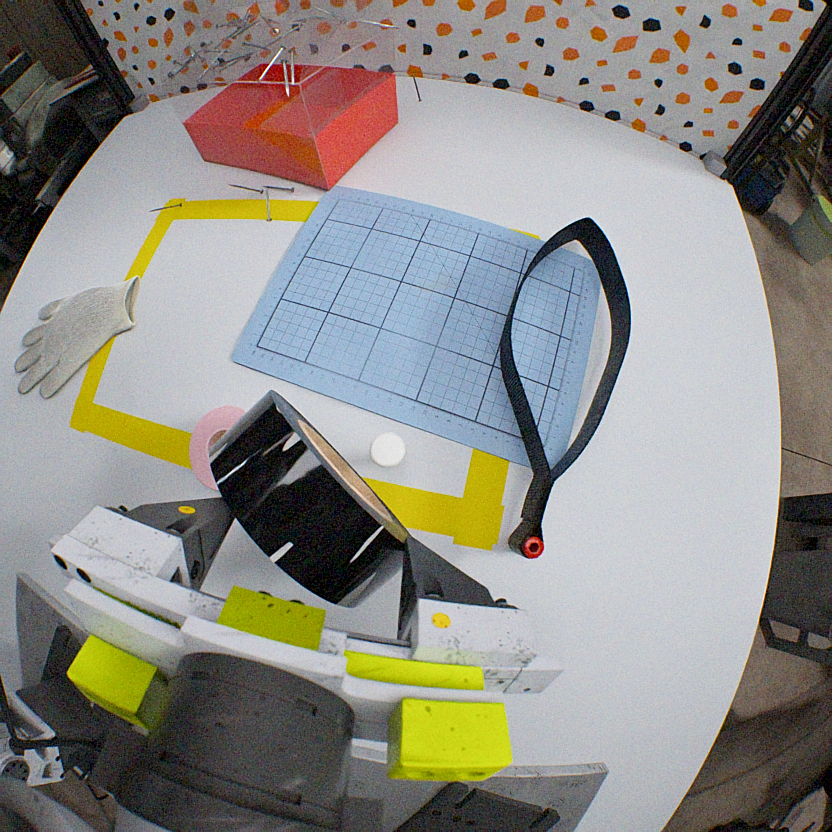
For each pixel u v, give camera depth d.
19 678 0.230
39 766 0.108
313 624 0.091
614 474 0.289
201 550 0.136
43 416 0.309
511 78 0.382
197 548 0.132
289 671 0.078
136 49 0.310
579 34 0.277
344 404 0.305
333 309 0.321
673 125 0.354
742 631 0.248
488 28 0.308
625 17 0.224
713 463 0.289
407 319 0.317
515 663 0.109
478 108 0.391
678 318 0.321
